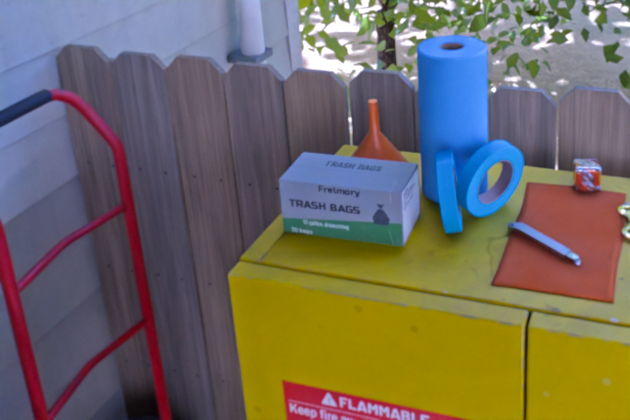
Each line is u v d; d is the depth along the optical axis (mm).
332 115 1677
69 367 1968
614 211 1286
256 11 2517
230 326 1970
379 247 1207
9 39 1716
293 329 1155
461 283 1119
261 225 1831
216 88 1742
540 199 1327
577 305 1068
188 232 1910
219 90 1742
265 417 1232
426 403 1128
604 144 1519
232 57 2547
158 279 1986
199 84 1752
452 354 1085
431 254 1187
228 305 1948
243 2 2490
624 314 1049
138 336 2074
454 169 1261
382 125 1650
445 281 1124
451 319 1066
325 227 1230
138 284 1747
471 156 1296
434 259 1175
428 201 1333
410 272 1146
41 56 1816
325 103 1672
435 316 1072
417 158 1481
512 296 1089
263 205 1809
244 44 2540
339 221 1220
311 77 1661
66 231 1924
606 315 1048
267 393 1214
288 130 1722
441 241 1219
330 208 1216
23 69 1767
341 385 1164
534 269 1142
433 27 3610
